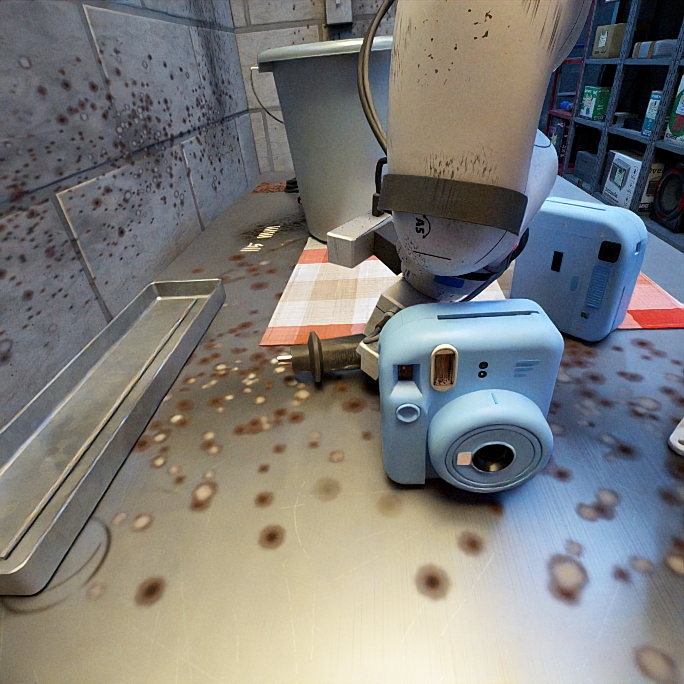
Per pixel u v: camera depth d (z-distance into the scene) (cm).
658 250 59.0
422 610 23.1
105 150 61.8
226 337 48.5
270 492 30.3
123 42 66.9
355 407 36.9
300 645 22.1
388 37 49.8
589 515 26.8
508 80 18.2
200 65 96.0
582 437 32.2
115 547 27.6
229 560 26.3
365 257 33.9
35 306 48.4
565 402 35.5
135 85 69.4
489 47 17.8
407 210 22.3
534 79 18.4
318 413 36.7
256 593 24.5
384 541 26.5
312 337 37.9
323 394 38.8
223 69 110.5
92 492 29.8
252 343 47.0
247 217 87.9
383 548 26.1
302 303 53.5
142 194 70.9
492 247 23.2
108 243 61.4
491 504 28.0
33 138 48.9
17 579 24.2
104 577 26.0
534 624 22.1
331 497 29.5
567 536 25.9
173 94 82.8
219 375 42.4
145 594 24.9
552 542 25.6
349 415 36.2
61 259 52.2
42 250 49.6
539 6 17.2
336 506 28.9
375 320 32.6
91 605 24.6
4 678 21.9
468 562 25.0
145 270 71.1
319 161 61.0
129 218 67.0
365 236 32.8
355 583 24.5
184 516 29.2
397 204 22.6
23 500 30.9
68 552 27.6
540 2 17.1
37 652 22.8
